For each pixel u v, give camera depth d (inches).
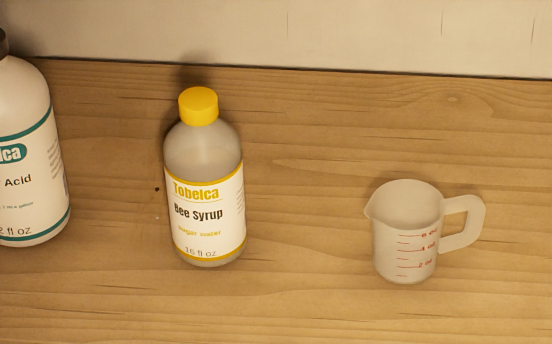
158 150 50.91
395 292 45.10
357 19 54.99
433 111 52.28
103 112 52.71
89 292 45.44
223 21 55.78
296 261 46.31
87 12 56.19
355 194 48.80
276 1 54.78
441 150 50.52
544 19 54.02
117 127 52.00
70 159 50.64
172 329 44.09
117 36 56.93
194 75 54.37
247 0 54.89
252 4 55.01
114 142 51.32
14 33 57.40
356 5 54.50
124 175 49.88
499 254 46.33
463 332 43.70
